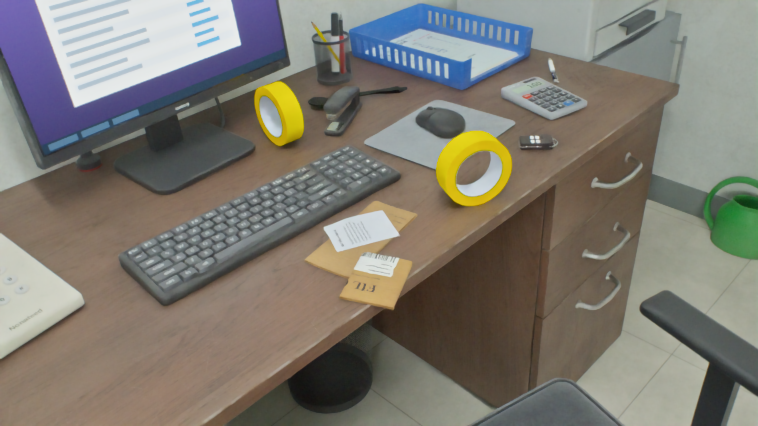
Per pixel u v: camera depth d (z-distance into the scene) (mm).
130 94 1078
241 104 1422
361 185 1085
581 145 1190
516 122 1279
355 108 1354
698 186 2207
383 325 1814
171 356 815
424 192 1091
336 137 1270
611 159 1315
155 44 1086
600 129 1236
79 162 1211
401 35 1709
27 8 931
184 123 1360
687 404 1618
